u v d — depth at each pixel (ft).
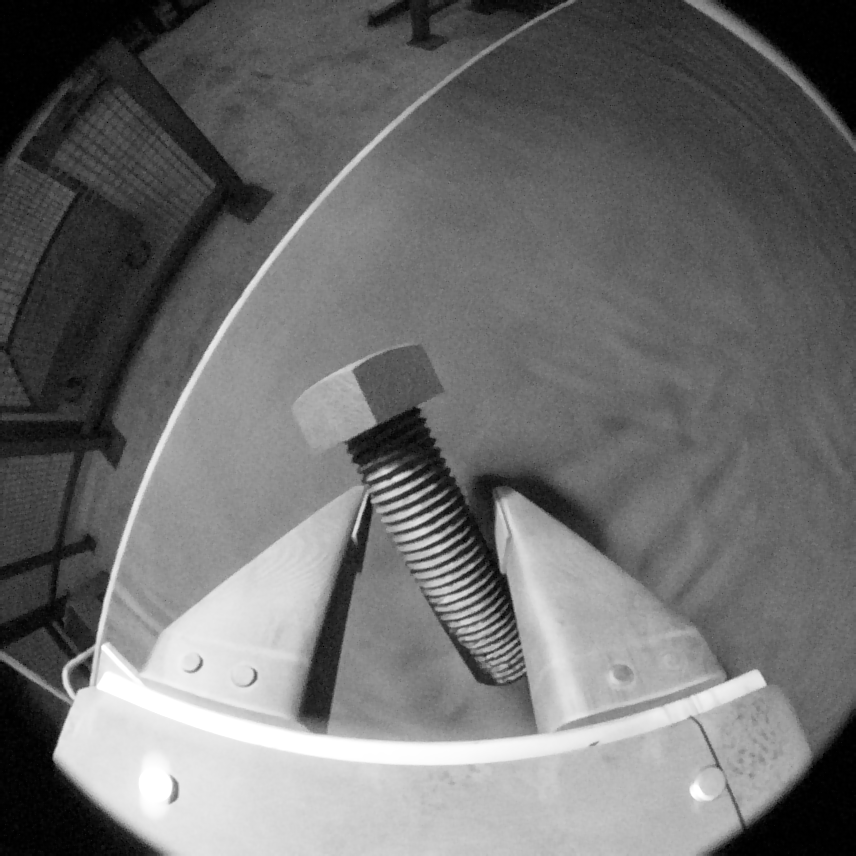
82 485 3.148
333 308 0.522
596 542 0.516
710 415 0.510
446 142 0.516
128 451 3.123
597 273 0.513
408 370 0.294
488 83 0.513
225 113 3.077
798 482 0.505
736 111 0.497
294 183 3.062
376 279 0.520
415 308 0.519
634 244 0.511
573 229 0.513
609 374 0.514
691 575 0.513
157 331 3.105
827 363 0.501
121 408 3.122
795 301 0.502
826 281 0.498
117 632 0.538
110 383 2.910
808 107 0.483
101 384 2.675
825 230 0.495
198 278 3.090
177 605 0.533
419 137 0.517
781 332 0.504
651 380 0.512
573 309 0.514
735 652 0.510
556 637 0.195
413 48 3.021
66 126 3.166
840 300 0.497
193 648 0.166
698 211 0.506
